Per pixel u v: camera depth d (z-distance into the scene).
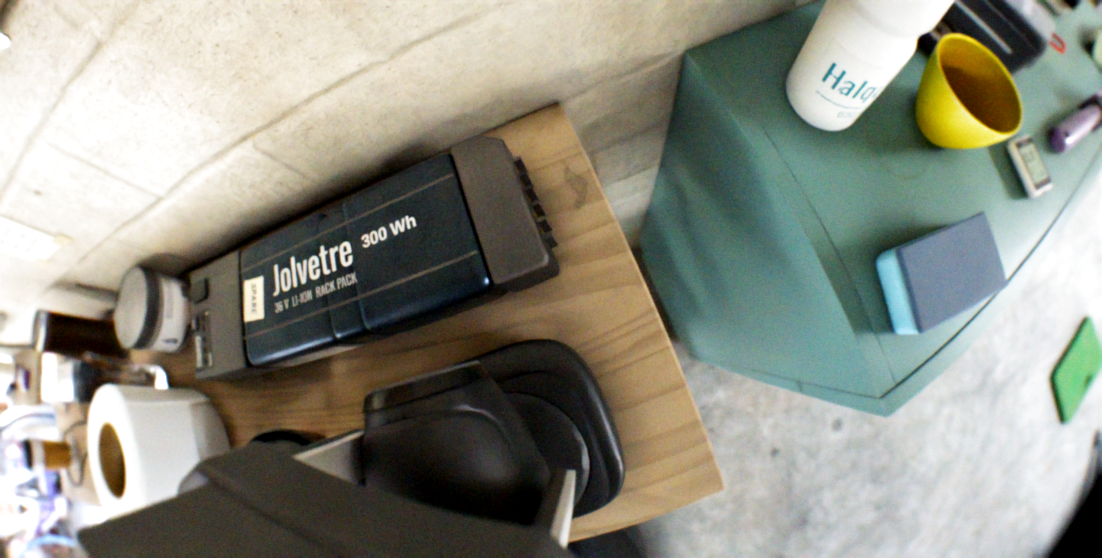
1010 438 0.432
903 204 0.216
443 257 0.242
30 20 0.098
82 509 1.058
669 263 0.738
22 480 0.765
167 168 0.233
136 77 0.163
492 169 0.261
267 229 0.361
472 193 0.257
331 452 0.111
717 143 0.336
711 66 0.311
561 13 0.249
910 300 0.167
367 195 0.277
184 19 0.153
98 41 0.132
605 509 0.195
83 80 0.143
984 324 0.155
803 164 0.255
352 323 0.238
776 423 0.784
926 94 0.204
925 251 0.172
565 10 0.248
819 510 0.626
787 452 0.738
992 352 0.588
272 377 0.292
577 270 0.272
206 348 0.260
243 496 0.058
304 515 0.057
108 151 0.192
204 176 0.258
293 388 0.283
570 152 0.312
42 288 0.278
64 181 0.187
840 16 0.184
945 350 0.163
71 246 0.248
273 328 0.251
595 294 0.261
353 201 0.279
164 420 0.225
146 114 0.187
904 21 0.142
